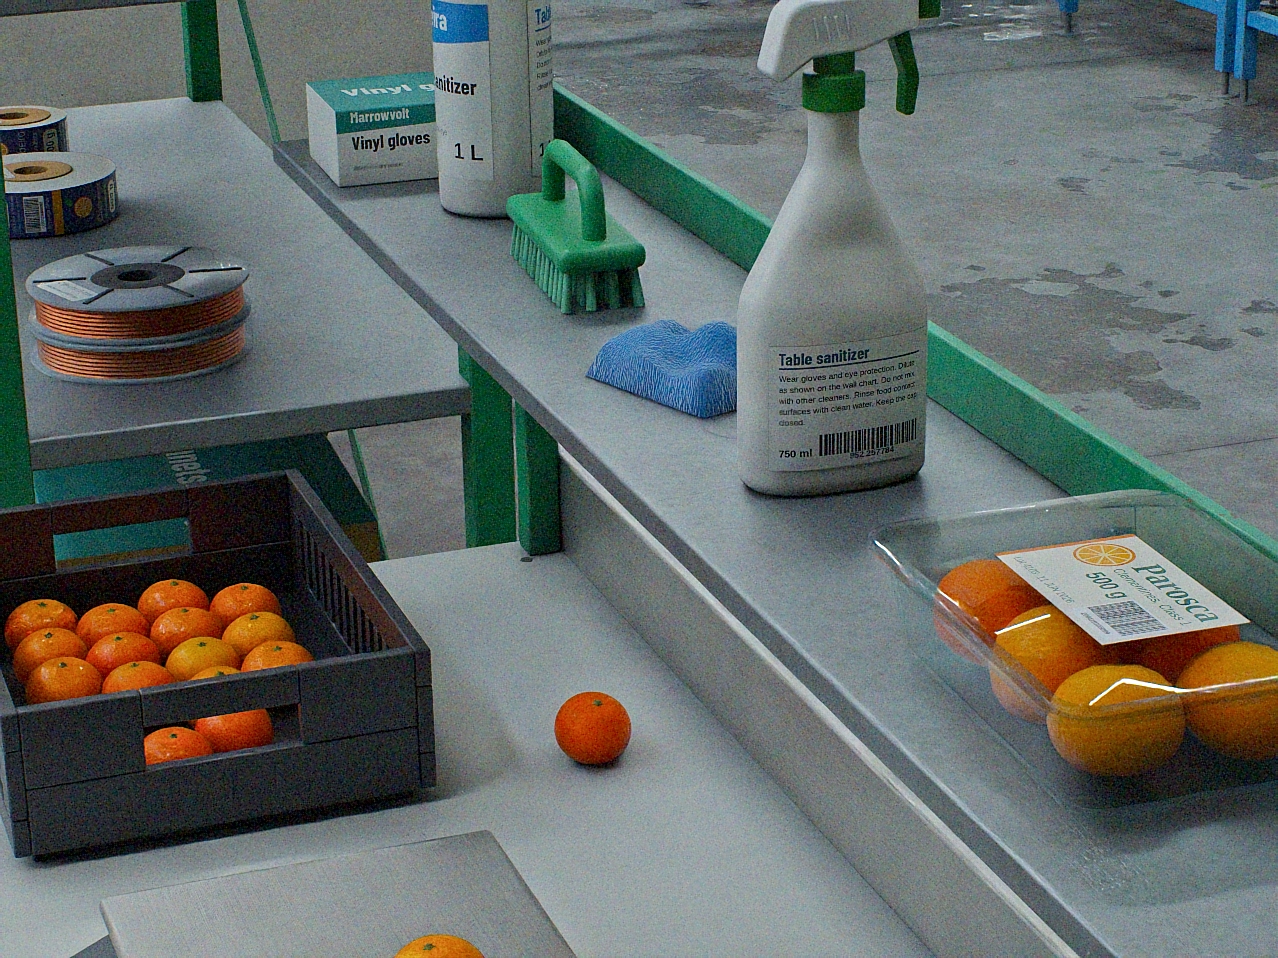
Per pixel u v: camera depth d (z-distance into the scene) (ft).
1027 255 21.216
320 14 18.420
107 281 8.883
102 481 9.236
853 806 6.360
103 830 6.493
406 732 6.673
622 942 6.126
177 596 7.505
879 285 5.014
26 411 8.202
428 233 6.805
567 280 6.152
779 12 4.876
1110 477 4.935
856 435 5.081
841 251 4.985
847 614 4.609
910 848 6.083
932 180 23.325
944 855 5.917
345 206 7.052
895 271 5.029
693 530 4.967
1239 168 23.521
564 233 6.241
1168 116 25.282
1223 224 21.925
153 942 5.557
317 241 10.168
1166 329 19.461
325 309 9.389
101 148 11.537
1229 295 20.177
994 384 5.320
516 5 6.739
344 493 9.093
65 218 10.291
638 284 6.194
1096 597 4.132
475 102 6.806
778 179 23.443
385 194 7.154
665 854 6.497
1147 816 3.930
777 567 4.801
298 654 7.134
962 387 5.453
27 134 11.161
